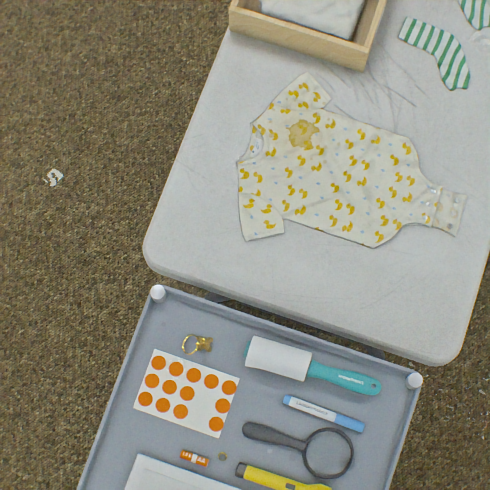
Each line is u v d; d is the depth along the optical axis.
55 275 2.568
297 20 1.892
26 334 2.526
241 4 1.905
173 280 2.567
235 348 1.663
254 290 1.802
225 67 1.917
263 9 1.899
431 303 1.798
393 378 1.652
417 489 2.430
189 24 2.760
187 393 1.642
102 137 2.669
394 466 1.591
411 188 1.850
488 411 2.482
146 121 2.681
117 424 1.628
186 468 1.610
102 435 1.620
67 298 2.552
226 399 1.640
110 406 1.615
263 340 1.625
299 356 1.612
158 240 1.826
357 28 1.934
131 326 2.534
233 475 1.608
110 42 2.744
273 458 1.616
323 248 1.824
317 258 1.819
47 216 2.610
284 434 1.615
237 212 1.841
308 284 1.806
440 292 1.803
